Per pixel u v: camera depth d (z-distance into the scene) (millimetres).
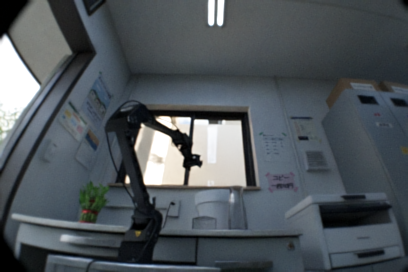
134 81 2165
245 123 2008
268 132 1797
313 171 1577
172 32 1838
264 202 1421
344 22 1698
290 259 709
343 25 1724
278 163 1612
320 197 949
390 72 2137
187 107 2009
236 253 721
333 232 850
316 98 2086
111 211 1347
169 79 2196
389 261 764
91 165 1522
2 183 818
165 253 713
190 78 2216
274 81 2227
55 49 2337
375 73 2168
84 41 1386
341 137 1552
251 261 677
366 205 901
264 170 1572
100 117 1638
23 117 1079
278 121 1878
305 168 1588
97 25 1482
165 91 2079
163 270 439
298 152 1680
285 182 1514
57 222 735
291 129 1825
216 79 2217
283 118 1902
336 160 1610
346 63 2081
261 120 1879
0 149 935
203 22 1758
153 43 1933
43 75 2680
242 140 1900
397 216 974
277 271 685
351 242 823
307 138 1768
